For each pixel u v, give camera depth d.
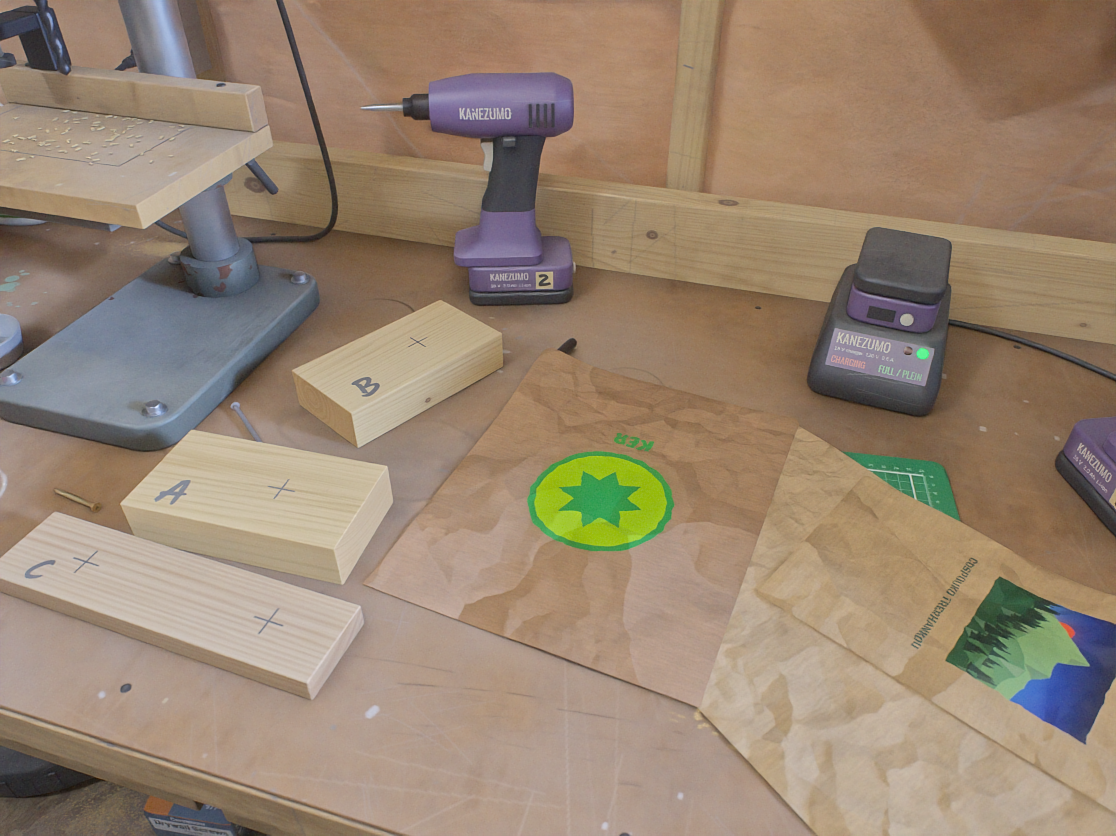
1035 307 0.850
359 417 0.702
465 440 0.726
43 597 0.574
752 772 0.492
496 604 0.585
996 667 0.541
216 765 0.494
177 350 0.782
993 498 0.673
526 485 0.679
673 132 0.911
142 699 0.528
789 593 0.587
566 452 0.709
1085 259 0.808
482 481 0.683
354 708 0.523
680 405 0.763
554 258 0.890
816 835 0.463
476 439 0.728
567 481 0.680
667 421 0.742
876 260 0.752
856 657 0.548
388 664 0.549
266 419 0.748
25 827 1.150
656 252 0.936
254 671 0.531
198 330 0.809
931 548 0.622
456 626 0.573
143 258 0.983
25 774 1.128
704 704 0.524
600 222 0.934
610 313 0.891
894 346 0.743
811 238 0.875
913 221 0.863
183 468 0.640
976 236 0.837
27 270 0.959
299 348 0.837
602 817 0.471
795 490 0.672
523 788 0.483
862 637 0.558
